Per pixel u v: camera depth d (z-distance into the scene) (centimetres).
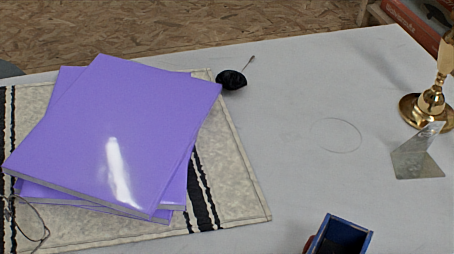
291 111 75.6
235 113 74.3
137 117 67.3
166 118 67.6
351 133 73.4
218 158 67.5
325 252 55.7
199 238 58.8
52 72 77.2
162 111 68.5
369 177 67.7
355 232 54.6
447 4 193.2
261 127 72.7
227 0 210.8
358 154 70.6
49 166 60.1
